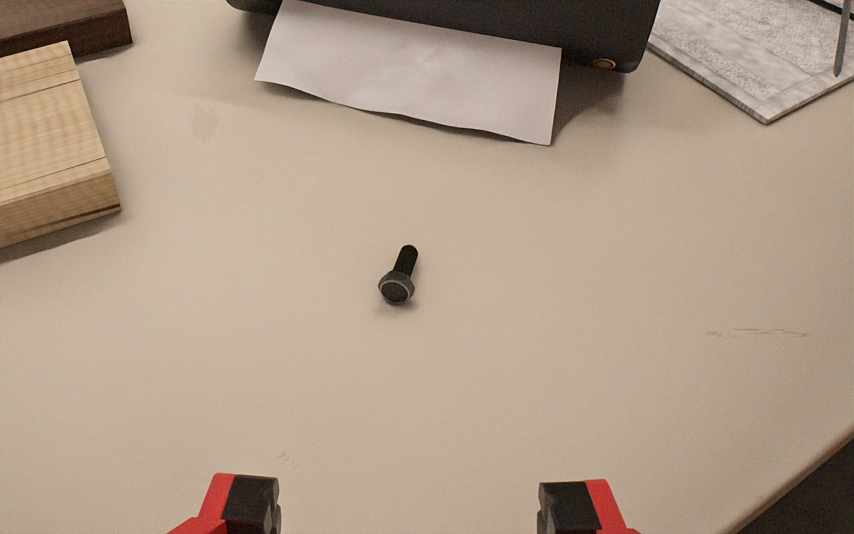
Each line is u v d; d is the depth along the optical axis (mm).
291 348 259
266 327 267
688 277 274
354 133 365
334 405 238
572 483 135
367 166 344
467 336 259
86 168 309
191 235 309
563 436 222
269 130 370
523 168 337
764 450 210
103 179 309
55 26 420
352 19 403
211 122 377
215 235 309
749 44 413
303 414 236
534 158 342
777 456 207
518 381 241
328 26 405
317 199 326
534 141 351
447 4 370
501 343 256
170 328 268
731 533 199
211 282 287
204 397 242
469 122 358
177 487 214
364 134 364
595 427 224
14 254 301
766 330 249
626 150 343
